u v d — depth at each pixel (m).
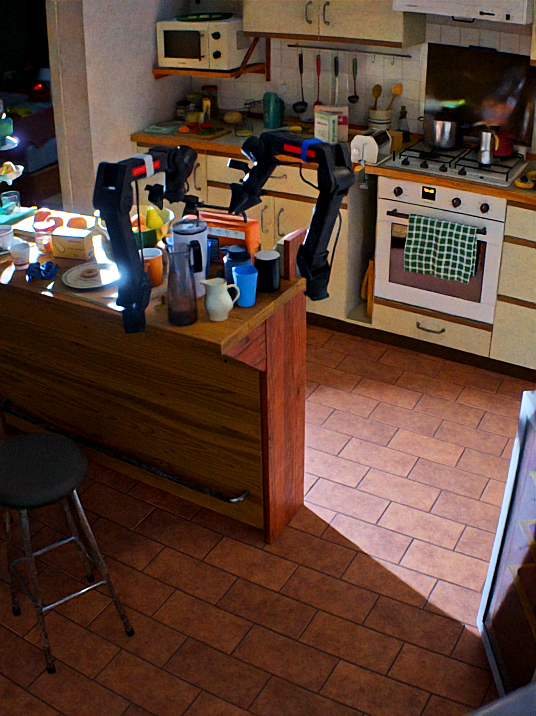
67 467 1.999
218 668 2.201
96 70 3.626
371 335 3.895
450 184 3.248
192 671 2.189
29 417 2.962
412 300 3.620
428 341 3.673
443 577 2.511
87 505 2.840
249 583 2.508
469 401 3.424
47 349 2.816
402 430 3.243
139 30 3.818
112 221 1.845
